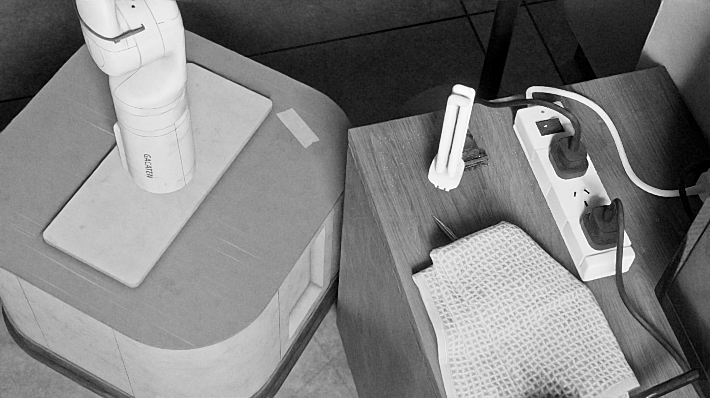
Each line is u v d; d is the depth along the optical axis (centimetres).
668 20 127.8
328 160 151.0
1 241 141.7
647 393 102.9
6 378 163.1
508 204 118.2
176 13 121.8
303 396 163.5
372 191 118.4
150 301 137.7
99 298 137.7
